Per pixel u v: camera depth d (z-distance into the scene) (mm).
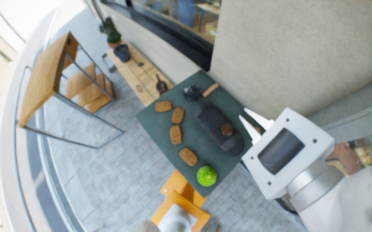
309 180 101
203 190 409
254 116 233
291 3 140
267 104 410
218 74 508
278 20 188
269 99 387
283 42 220
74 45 672
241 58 355
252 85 405
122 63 1051
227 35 323
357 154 1430
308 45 180
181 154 427
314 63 195
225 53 388
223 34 330
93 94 1169
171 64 799
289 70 260
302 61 216
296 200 106
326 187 82
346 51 122
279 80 306
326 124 190
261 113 469
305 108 291
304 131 128
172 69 850
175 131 449
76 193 1011
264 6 183
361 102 118
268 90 364
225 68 447
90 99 1146
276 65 280
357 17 65
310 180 100
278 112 391
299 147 122
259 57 303
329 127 185
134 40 1029
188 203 467
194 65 596
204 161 441
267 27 220
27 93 356
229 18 270
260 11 199
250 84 409
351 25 84
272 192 137
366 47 84
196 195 1204
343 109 161
